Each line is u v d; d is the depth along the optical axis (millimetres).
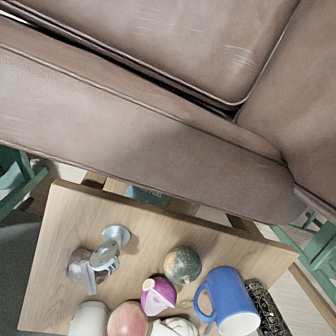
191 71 362
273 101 348
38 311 429
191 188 292
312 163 276
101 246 312
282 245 441
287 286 1432
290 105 316
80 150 251
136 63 362
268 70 370
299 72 315
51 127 235
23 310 423
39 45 229
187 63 351
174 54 344
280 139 322
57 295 414
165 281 389
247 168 289
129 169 270
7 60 210
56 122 234
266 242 424
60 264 379
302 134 289
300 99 302
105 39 336
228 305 355
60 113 230
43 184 909
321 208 275
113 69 264
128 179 288
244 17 324
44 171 834
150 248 386
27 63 216
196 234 383
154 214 354
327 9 297
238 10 318
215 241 396
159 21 318
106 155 257
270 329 363
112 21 315
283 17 339
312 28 312
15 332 471
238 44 343
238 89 388
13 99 219
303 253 695
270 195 311
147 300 370
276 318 375
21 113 226
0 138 245
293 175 309
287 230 1195
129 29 323
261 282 452
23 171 730
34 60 221
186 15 314
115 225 348
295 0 332
